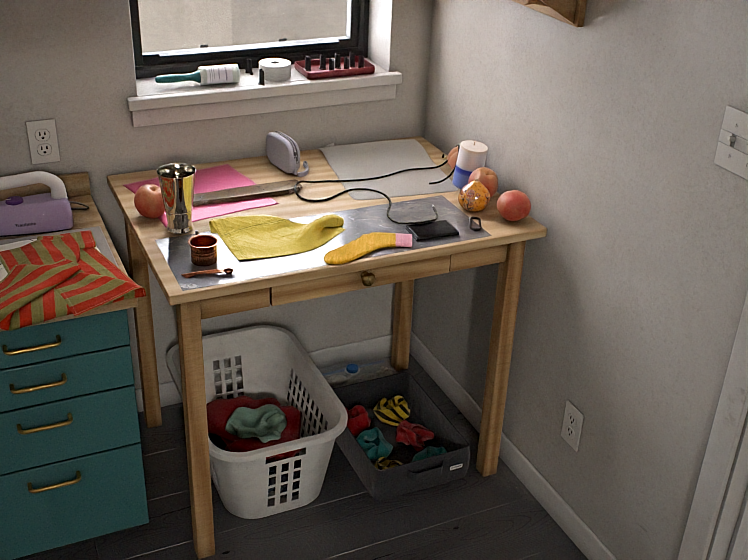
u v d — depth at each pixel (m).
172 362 2.686
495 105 2.488
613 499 2.302
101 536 2.439
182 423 2.876
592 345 2.272
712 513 1.955
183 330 2.063
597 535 2.394
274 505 2.519
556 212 2.315
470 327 2.834
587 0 2.066
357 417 2.844
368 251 2.158
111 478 2.283
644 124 1.965
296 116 2.690
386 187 2.500
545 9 2.182
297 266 2.097
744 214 1.754
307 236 2.189
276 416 2.670
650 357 2.078
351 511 2.565
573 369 2.365
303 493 2.540
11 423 2.101
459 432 2.884
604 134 2.092
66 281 2.070
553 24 2.194
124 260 2.672
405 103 2.820
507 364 2.535
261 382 2.919
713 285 1.860
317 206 2.383
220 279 2.033
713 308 1.871
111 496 2.307
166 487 2.623
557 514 2.542
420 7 2.696
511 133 2.440
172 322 2.830
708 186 1.826
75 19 2.322
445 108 2.742
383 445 2.751
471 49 2.551
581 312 2.290
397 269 2.242
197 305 2.049
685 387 1.989
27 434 2.131
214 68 2.552
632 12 1.940
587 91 2.121
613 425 2.249
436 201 2.434
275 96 2.621
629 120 2.006
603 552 2.369
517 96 2.385
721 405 1.875
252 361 2.890
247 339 2.858
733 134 1.742
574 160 2.210
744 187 1.743
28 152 2.422
